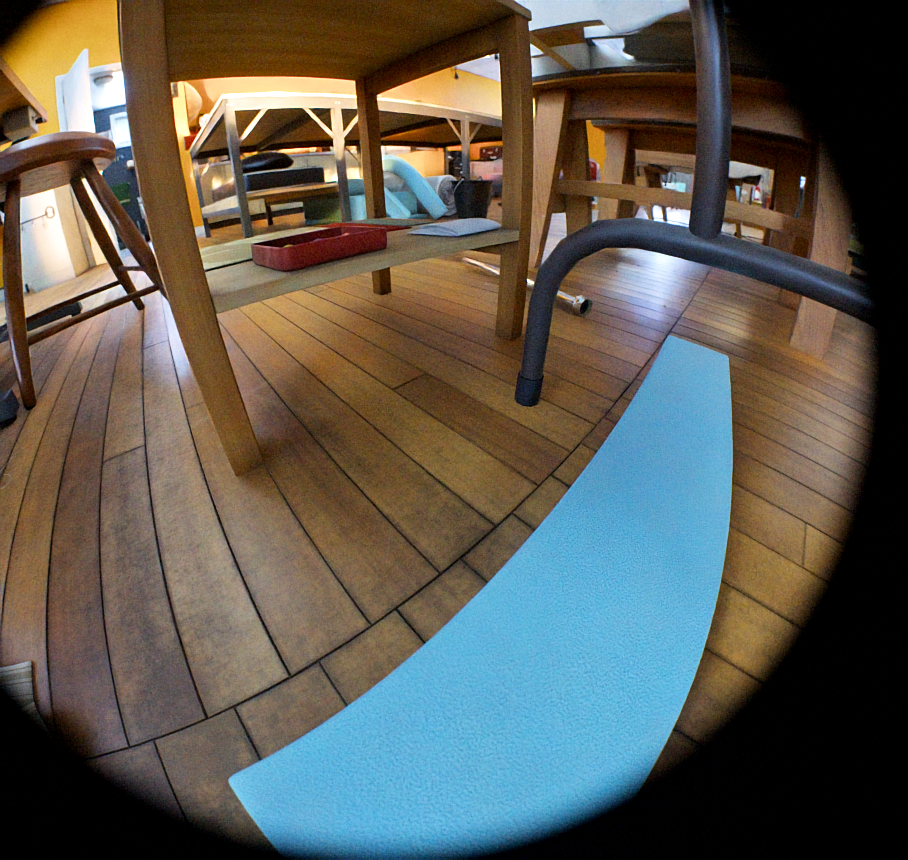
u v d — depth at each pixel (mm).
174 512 266
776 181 710
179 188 194
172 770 92
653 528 168
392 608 192
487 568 210
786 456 223
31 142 352
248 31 301
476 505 260
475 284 794
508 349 490
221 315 748
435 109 2180
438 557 223
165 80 158
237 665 158
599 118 737
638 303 633
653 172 2451
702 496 178
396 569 217
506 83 347
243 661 160
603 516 184
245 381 466
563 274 284
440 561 220
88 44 1856
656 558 151
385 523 253
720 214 158
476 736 96
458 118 2326
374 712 110
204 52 327
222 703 135
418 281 848
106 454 335
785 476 204
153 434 368
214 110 1588
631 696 93
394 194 2179
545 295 302
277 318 688
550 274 289
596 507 191
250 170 1986
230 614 188
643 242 211
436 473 295
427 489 280
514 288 471
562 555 167
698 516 166
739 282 793
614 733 81
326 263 300
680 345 364
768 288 748
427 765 87
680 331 503
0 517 233
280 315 703
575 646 122
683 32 387
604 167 1254
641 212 3566
